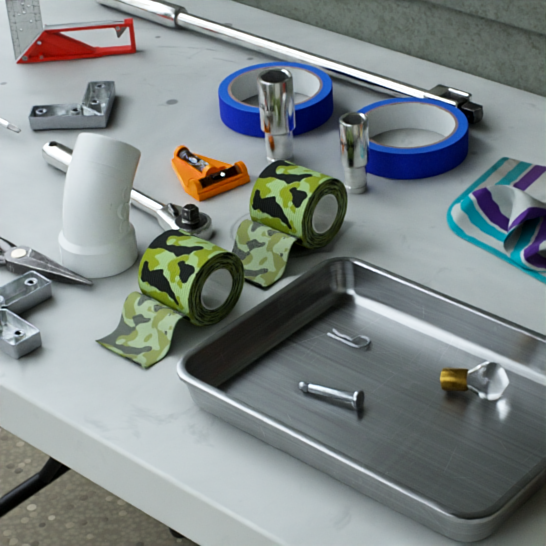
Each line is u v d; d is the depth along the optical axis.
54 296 1.127
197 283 1.054
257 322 1.046
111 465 0.991
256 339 1.049
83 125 1.340
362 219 1.191
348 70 1.371
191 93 1.389
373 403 0.996
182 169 1.261
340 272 1.093
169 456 0.968
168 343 1.055
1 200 1.248
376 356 1.038
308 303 1.081
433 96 1.308
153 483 0.965
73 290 1.132
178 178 1.260
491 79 1.384
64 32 1.517
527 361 1.012
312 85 1.358
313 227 1.140
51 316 1.105
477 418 0.977
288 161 1.268
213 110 1.359
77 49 1.461
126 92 1.398
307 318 1.078
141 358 1.054
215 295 1.088
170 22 1.497
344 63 1.380
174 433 0.987
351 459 0.909
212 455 0.966
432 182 1.232
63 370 1.050
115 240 1.137
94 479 1.015
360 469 0.902
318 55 1.397
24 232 1.204
